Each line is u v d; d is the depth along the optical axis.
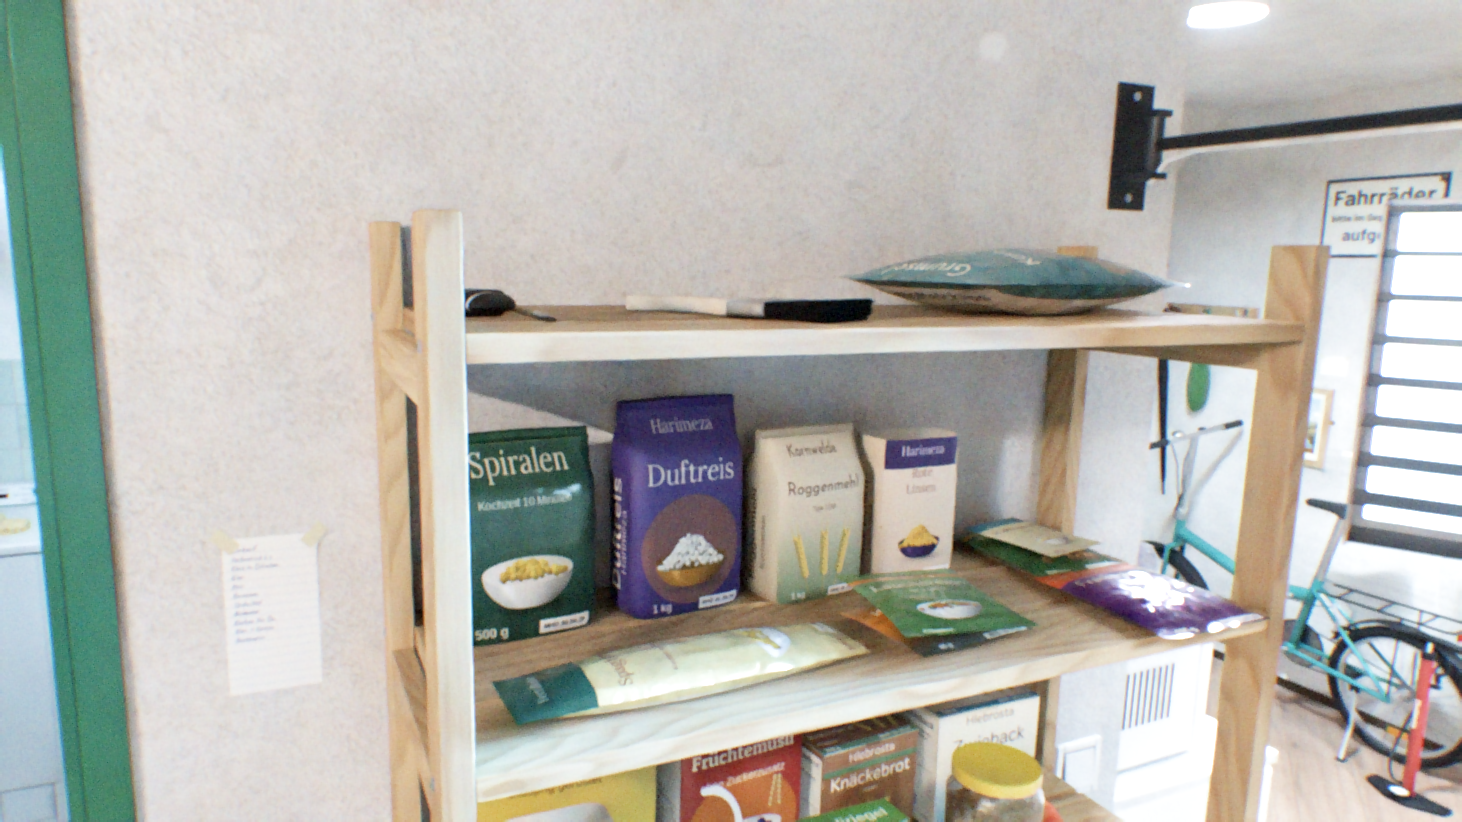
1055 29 1.091
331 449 0.830
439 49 0.815
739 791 0.936
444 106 0.824
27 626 2.730
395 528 0.818
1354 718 3.529
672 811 0.920
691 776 0.904
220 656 0.819
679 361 0.957
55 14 0.693
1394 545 0.830
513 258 0.870
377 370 0.799
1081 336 0.757
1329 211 3.728
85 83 0.714
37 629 2.742
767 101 0.953
